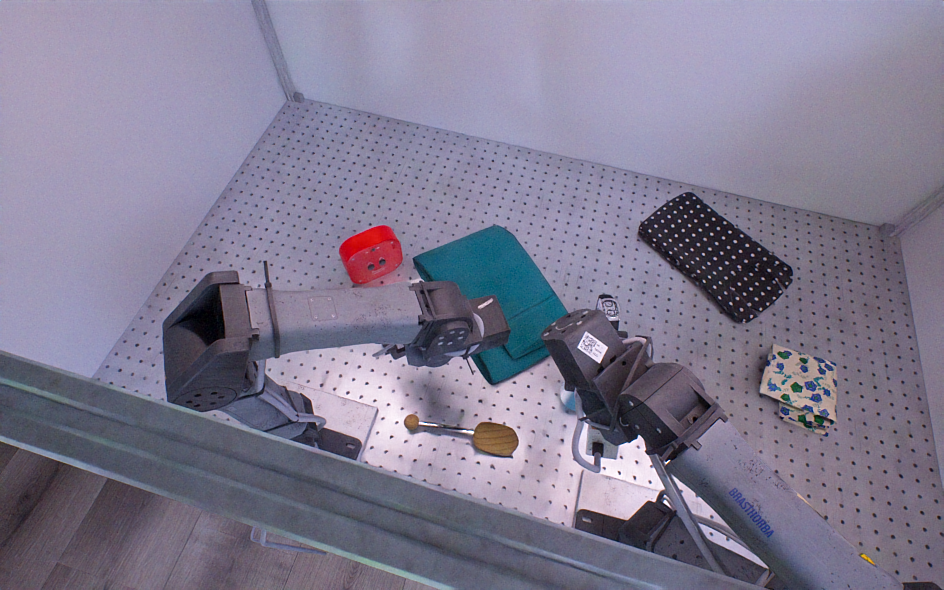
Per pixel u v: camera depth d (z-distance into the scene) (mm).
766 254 1036
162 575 1408
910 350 951
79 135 751
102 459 119
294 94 1238
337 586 1405
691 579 110
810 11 786
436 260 996
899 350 950
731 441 422
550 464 832
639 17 866
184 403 467
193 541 1452
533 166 1162
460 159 1167
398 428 856
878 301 1003
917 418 886
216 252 1024
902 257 1058
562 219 1087
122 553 1433
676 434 424
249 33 1057
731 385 908
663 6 840
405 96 1160
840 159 986
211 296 483
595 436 563
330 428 837
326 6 1019
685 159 1090
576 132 1110
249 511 115
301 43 1115
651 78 954
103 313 876
